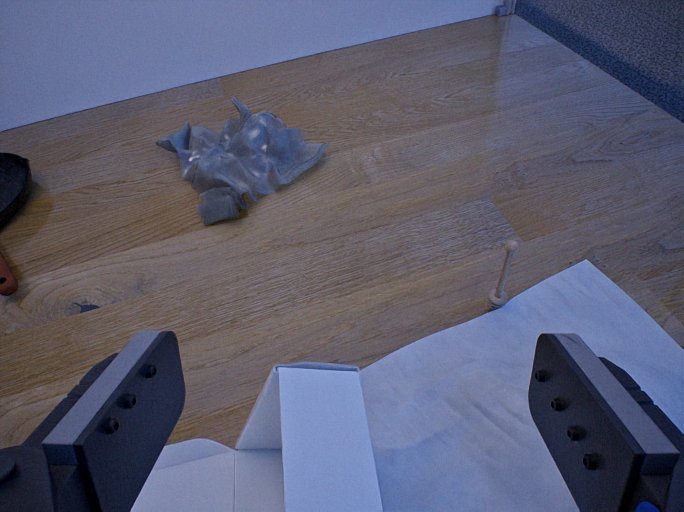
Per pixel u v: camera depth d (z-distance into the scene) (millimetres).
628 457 65
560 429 88
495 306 490
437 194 646
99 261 625
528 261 549
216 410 463
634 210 587
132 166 772
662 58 2491
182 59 916
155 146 806
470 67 880
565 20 2924
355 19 959
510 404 398
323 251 595
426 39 982
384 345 493
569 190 624
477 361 459
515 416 390
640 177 627
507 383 413
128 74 906
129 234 656
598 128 711
